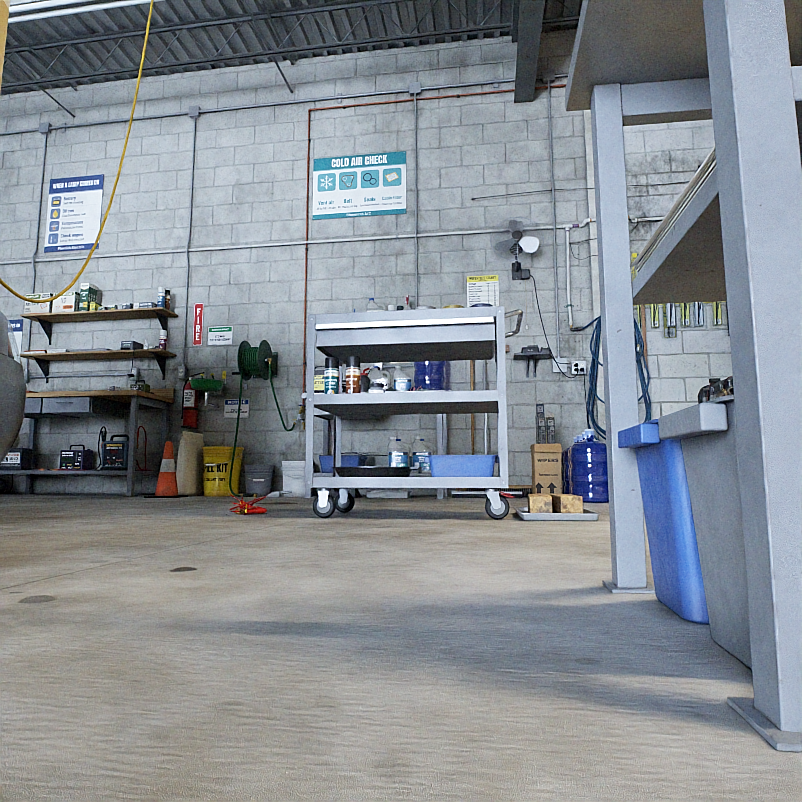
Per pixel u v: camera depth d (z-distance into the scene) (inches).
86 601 33.18
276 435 212.92
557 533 72.11
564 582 39.18
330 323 99.52
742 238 17.68
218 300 222.95
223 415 216.99
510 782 13.61
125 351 213.96
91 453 219.46
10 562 47.79
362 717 17.34
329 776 13.90
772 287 17.17
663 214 201.41
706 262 31.80
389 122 221.17
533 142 211.58
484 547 58.34
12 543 61.08
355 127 223.06
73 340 230.44
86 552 54.26
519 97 211.20
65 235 236.61
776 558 16.28
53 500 165.05
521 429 200.02
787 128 17.65
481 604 32.58
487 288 207.44
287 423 212.95
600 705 18.18
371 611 30.95
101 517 99.27
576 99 42.17
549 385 200.25
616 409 37.70
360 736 16.06
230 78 234.08
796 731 15.69
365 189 219.03
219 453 199.71
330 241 217.75
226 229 226.10
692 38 36.11
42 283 235.91
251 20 208.89
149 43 222.65
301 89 228.61
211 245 226.37
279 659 22.83
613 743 15.57
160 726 16.65
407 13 209.52
